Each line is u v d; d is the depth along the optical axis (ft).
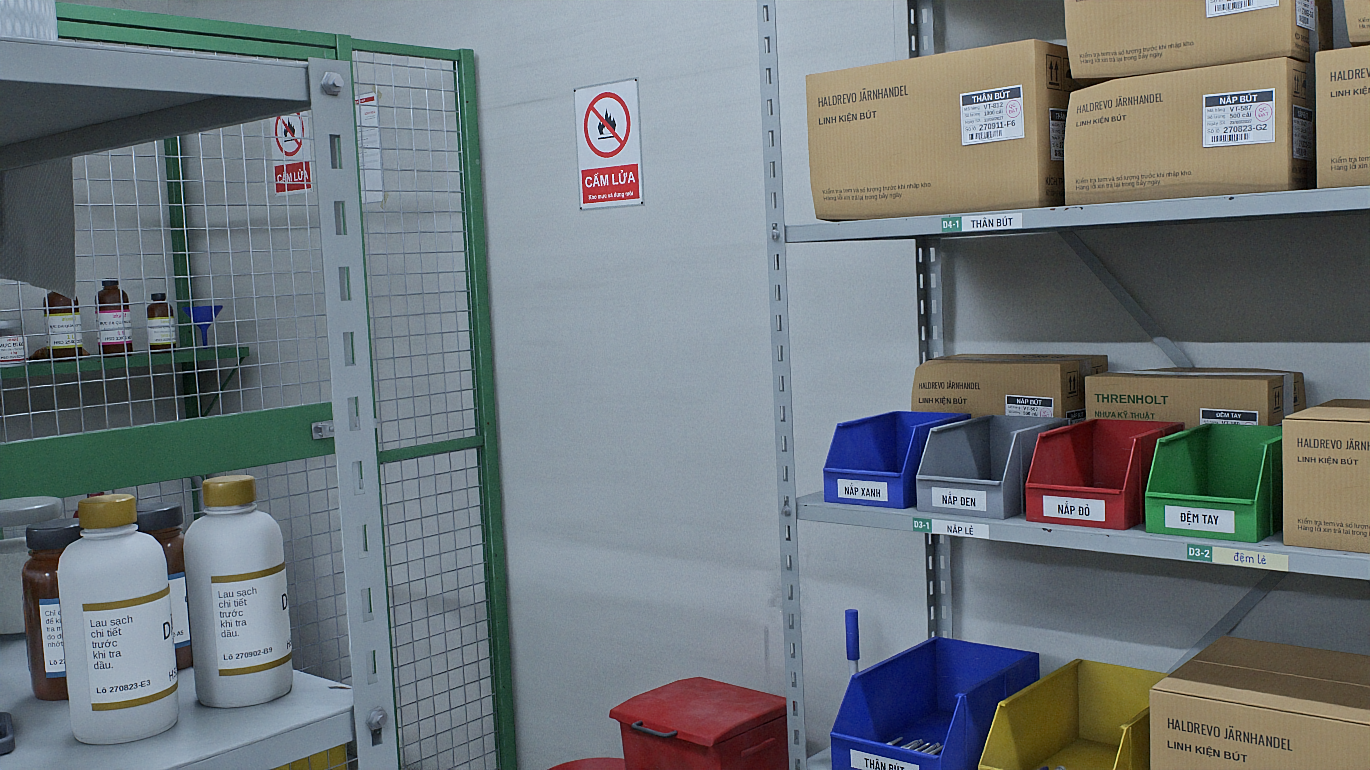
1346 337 6.938
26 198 4.674
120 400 13.913
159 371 14.233
